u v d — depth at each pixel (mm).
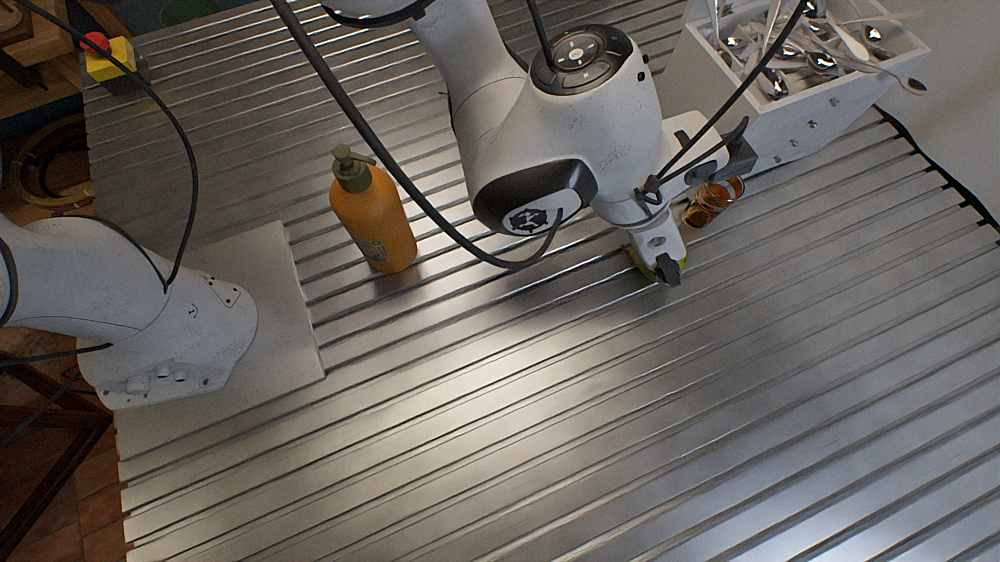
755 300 598
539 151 310
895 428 528
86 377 488
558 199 332
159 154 696
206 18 812
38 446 1405
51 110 1649
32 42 989
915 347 566
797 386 543
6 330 1555
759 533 494
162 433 526
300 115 721
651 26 791
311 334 569
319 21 804
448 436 540
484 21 320
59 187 1558
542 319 581
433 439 529
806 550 487
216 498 508
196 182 412
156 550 489
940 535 480
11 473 1376
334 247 632
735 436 533
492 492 505
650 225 422
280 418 552
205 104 734
